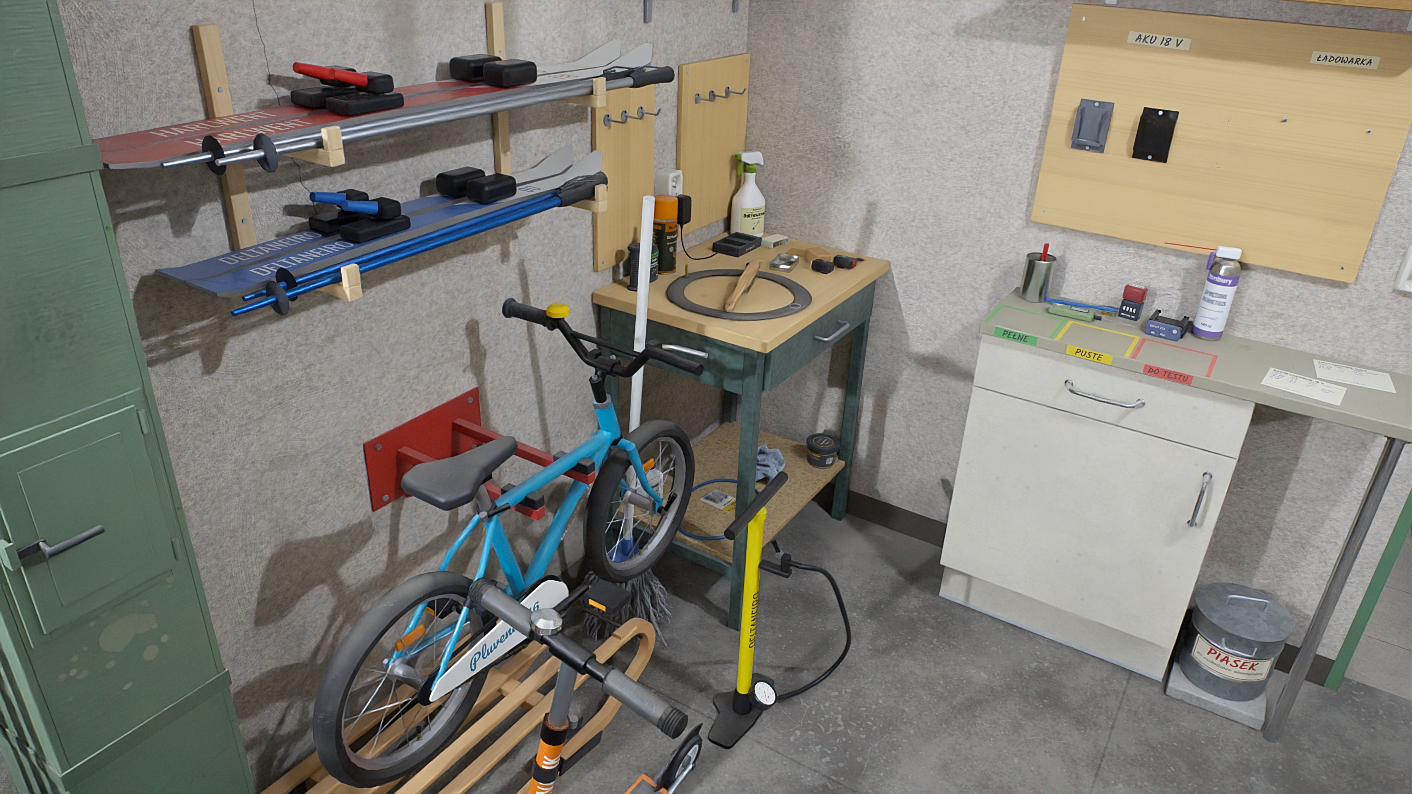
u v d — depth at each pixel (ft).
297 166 5.167
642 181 7.835
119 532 4.062
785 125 8.806
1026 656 8.234
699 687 7.747
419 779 5.956
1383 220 6.624
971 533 8.243
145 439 4.076
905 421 9.284
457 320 6.534
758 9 8.528
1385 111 6.338
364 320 5.850
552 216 7.078
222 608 5.542
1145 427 7.098
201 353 4.991
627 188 7.686
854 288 8.171
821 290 7.979
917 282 8.679
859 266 8.559
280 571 5.830
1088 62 7.195
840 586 8.983
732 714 7.455
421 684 5.357
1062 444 7.498
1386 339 6.876
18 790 4.775
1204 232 7.198
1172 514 7.231
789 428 10.071
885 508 9.787
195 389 5.018
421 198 5.810
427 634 7.179
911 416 9.227
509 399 7.239
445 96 5.297
